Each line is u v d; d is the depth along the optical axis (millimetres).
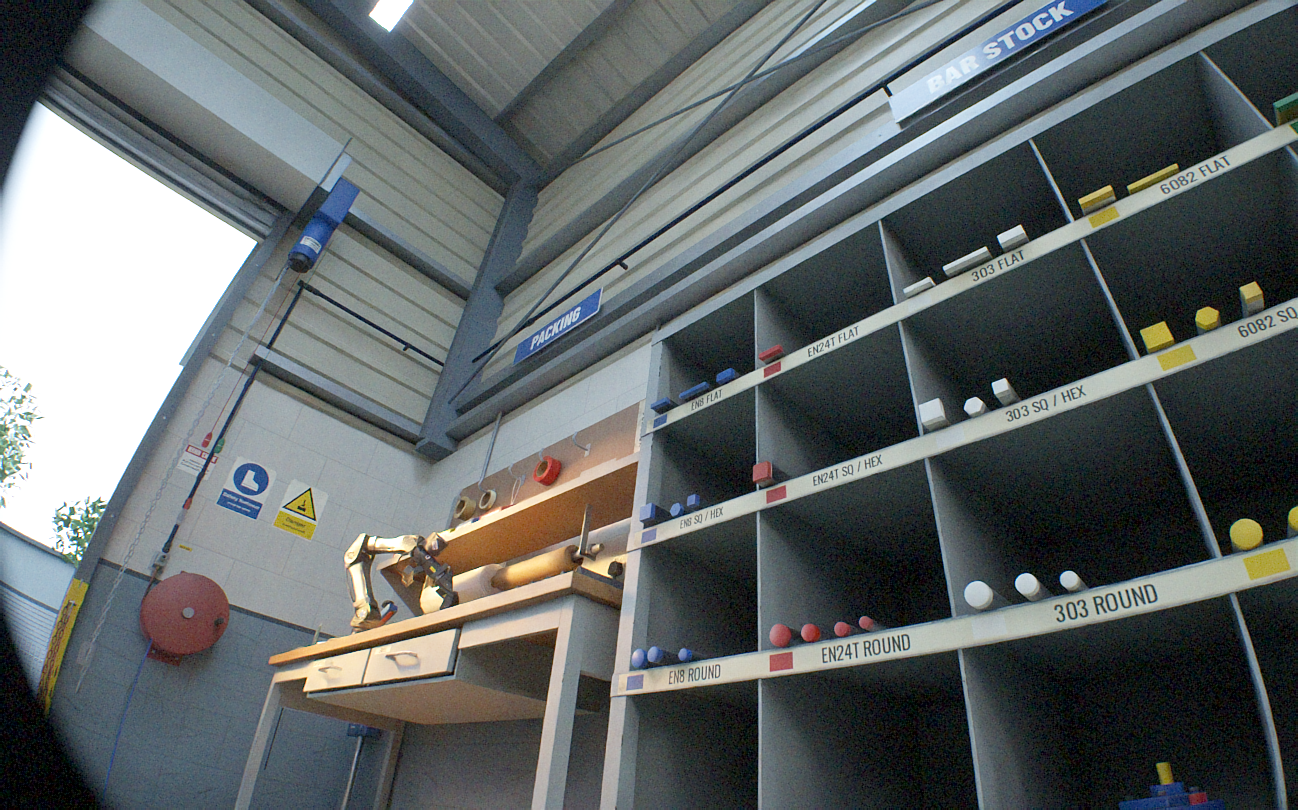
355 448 3412
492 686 1509
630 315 2786
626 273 3260
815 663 885
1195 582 624
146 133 2919
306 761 2646
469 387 3859
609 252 3574
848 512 1163
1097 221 914
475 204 4855
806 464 1301
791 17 3466
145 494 2535
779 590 1058
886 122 2411
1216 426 889
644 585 1228
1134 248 970
